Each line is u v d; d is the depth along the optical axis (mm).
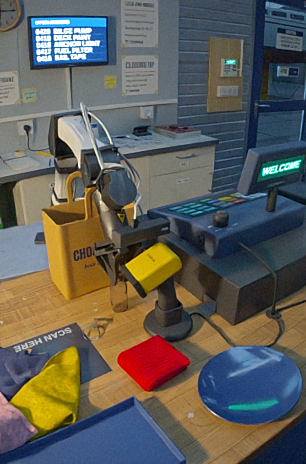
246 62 3078
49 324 799
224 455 519
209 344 750
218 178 3409
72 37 2098
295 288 904
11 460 495
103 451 523
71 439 540
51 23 1993
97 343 750
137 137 2509
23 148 2284
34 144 2316
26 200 1953
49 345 739
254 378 658
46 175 1967
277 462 724
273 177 898
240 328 793
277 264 834
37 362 685
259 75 3229
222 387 641
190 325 781
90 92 2395
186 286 919
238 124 3297
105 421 575
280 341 751
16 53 2028
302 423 693
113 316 831
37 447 520
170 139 2520
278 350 728
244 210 961
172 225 970
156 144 2325
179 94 2825
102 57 2257
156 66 2592
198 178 2604
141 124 2713
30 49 1991
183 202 1103
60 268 854
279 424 566
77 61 2178
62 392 612
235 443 538
